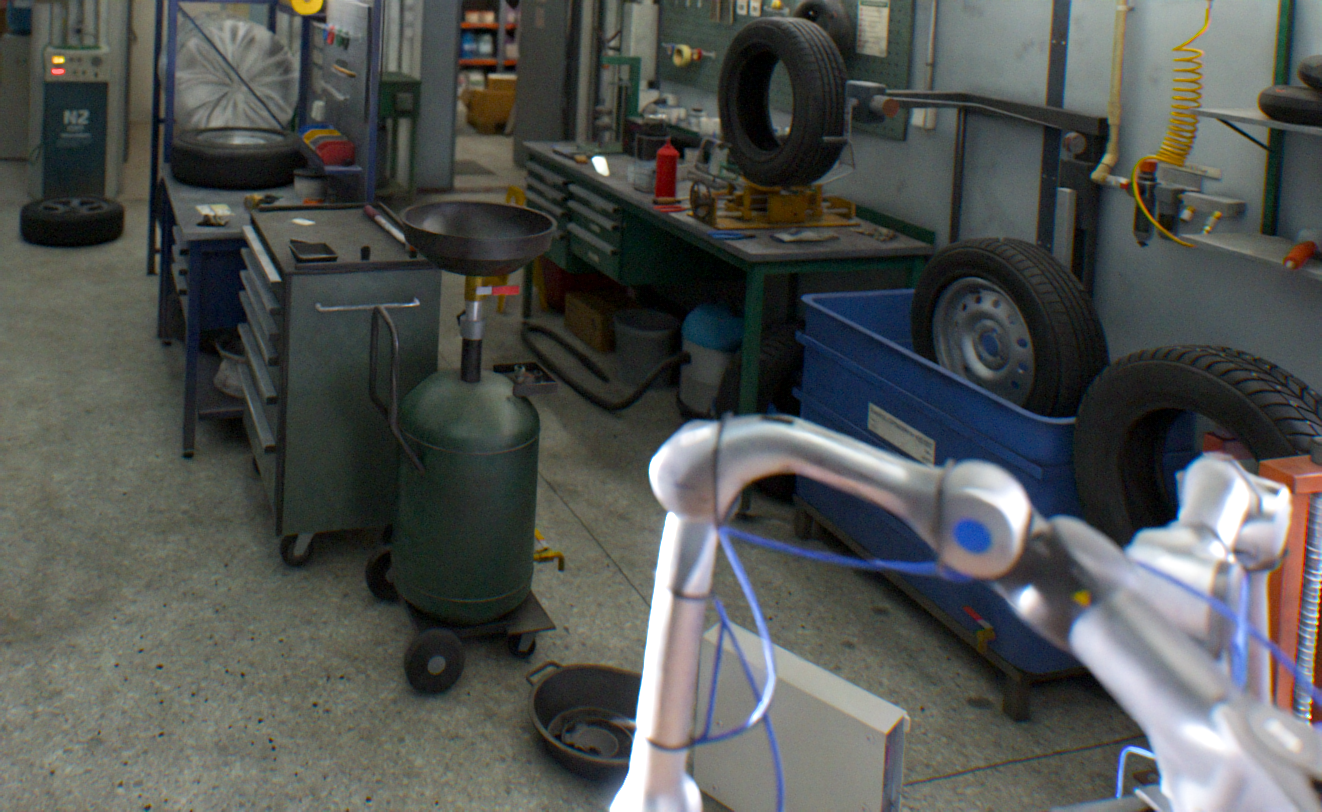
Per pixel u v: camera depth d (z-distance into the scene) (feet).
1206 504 3.186
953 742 8.560
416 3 26.360
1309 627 5.937
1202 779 2.361
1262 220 8.763
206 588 10.160
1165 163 9.662
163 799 7.656
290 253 10.757
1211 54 9.307
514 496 9.085
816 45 12.328
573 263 16.200
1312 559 5.927
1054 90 10.798
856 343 10.717
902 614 10.226
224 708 8.587
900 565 2.905
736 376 12.231
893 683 9.235
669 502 3.212
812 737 7.358
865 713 7.194
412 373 10.580
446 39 27.178
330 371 10.352
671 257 14.785
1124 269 10.025
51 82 22.796
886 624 10.059
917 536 9.846
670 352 15.343
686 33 17.358
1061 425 8.653
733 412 12.107
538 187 16.999
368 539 11.117
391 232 11.466
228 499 11.789
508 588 9.112
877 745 7.052
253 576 10.384
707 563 3.257
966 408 9.371
